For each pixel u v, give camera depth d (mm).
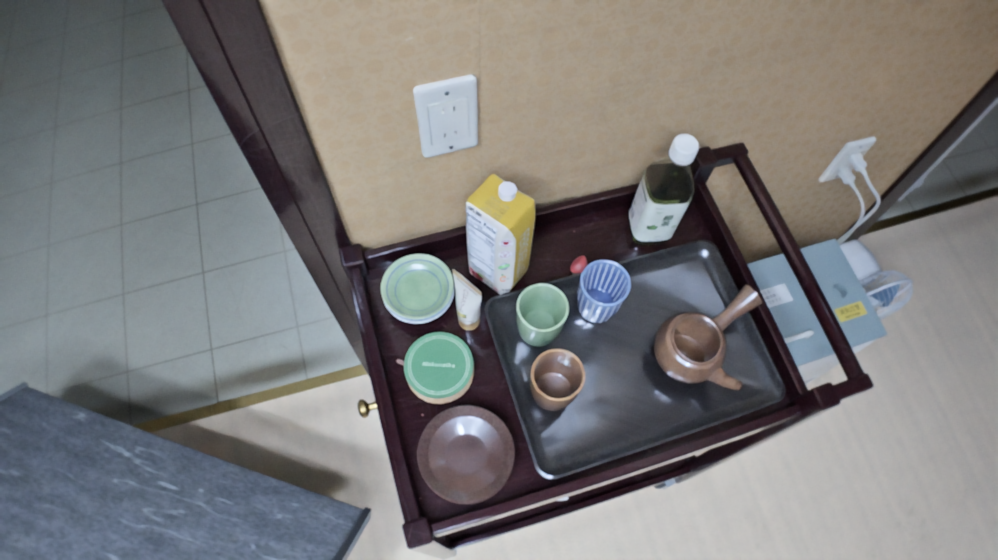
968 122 1118
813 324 1225
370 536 1376
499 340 853
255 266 1652
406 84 651
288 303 1609
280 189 728
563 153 853
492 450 777
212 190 1751
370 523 1388
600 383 839
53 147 1812
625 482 1275
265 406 1494
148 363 1530
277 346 1559
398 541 1374
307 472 1432
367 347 826
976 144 1907
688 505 1419
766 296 1248
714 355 839
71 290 1610
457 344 839
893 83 931
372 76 626
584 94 752
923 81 951
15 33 2032
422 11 571
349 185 776
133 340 1555
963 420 1511
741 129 930
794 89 871
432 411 824
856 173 1209
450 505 775
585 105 772
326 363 1544
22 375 1504
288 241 1686
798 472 1453
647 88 776
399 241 933
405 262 883
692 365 783
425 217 895
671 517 1407
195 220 1708
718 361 788
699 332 855
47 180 1760
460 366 827
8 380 1497
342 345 1565
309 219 793
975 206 1799
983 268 1706
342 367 1541
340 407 1499
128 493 916
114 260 1651
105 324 1571
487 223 739
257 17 508
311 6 529
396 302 864
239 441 1456
